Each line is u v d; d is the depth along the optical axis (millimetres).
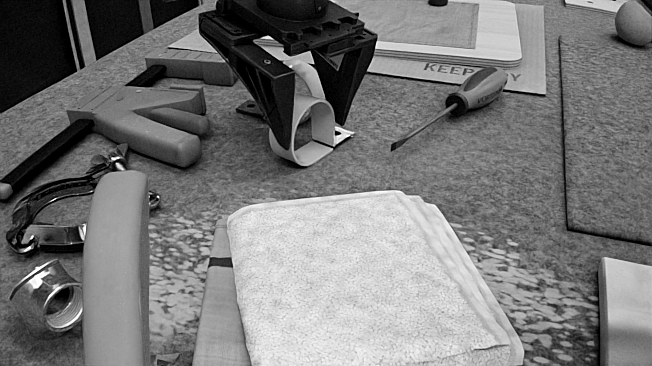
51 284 288
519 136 535
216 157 503
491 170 482
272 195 450
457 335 294
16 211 408
